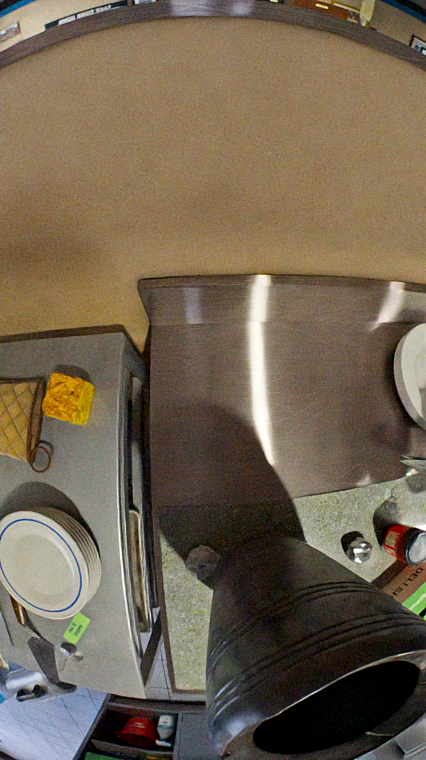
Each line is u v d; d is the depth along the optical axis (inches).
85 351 16.42
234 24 3.37
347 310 18.36
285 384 18.40
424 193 8.82
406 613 4.38
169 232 12.03
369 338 19.61
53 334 21.31
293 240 12.82
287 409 17.88
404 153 7.14
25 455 13.41
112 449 14.65
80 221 10.60
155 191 9.66
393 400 18.12
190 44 4.08
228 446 17.12
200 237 12.51
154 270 14.77
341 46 3.60
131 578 16.02
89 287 15.65
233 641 5.57
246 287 15.50
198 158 8.32
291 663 3.68
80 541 11.46
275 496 16.16
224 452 17.00
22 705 22.30
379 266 14.55
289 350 19.16
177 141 7.56
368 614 4.54
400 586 12.66
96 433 14.90
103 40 3.41
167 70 4.93
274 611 5.97
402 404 18.03
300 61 4.50
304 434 17.38
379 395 18.23
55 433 14.81
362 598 5.45
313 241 12.84
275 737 3.15
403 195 9.24
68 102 5.30
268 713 2.48
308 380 18.51
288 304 17.52
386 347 19.42
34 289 14.96
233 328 19.60
